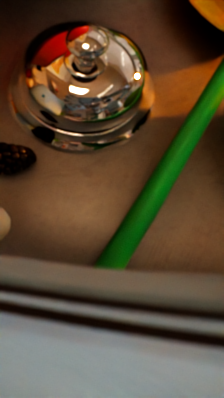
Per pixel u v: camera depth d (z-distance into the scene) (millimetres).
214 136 269
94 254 254
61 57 216
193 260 259
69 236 254
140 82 225
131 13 274
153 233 258
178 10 277
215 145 269
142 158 263
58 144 254
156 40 274
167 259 257
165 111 268
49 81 215
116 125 237
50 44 217
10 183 254
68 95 216
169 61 273
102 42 193
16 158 239
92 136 248
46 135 251
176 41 275
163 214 260
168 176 236
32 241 252
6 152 237
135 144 264
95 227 256
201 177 265
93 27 194
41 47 218
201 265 259
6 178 255
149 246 257
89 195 258
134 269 255
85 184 258
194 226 261
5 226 143
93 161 260
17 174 255
